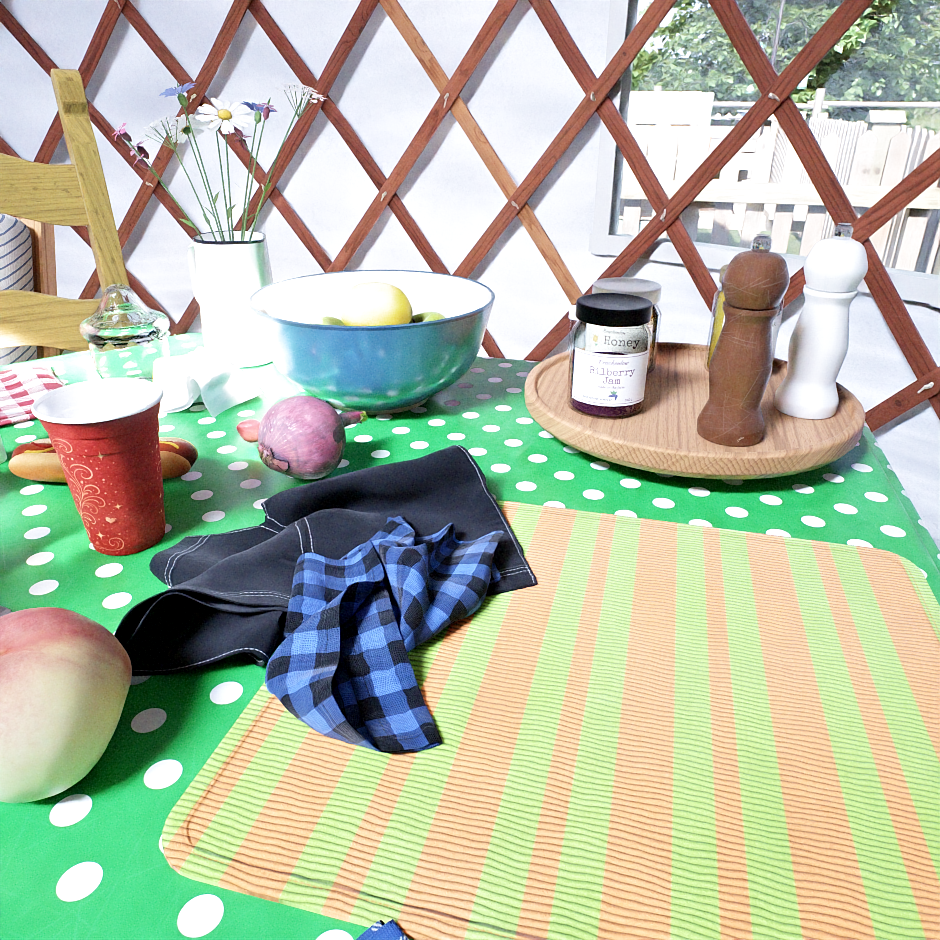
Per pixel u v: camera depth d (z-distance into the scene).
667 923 0.286
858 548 0.529
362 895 0.296
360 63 2.049
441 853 0.312
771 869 0.307
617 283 0.746
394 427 0.729
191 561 0.487
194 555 0.498
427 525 0.548
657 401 0.691
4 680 0.309
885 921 0.287
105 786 0.345
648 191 1.726
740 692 0.399
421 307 0.867
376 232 2.232
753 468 0.575
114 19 2.162
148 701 0.394
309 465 0.593
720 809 0.333
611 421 0.647
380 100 2.068
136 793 0.342
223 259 0.835
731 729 0.375
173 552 0.502
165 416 0.752
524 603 0.469
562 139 1.796
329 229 2.294
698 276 1.717
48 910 0.292
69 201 1.141
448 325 0.678
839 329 0.622
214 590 0.433
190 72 2.235
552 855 0.312
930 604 0.470
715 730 0.374
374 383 0.688
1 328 1.140
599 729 0.375
